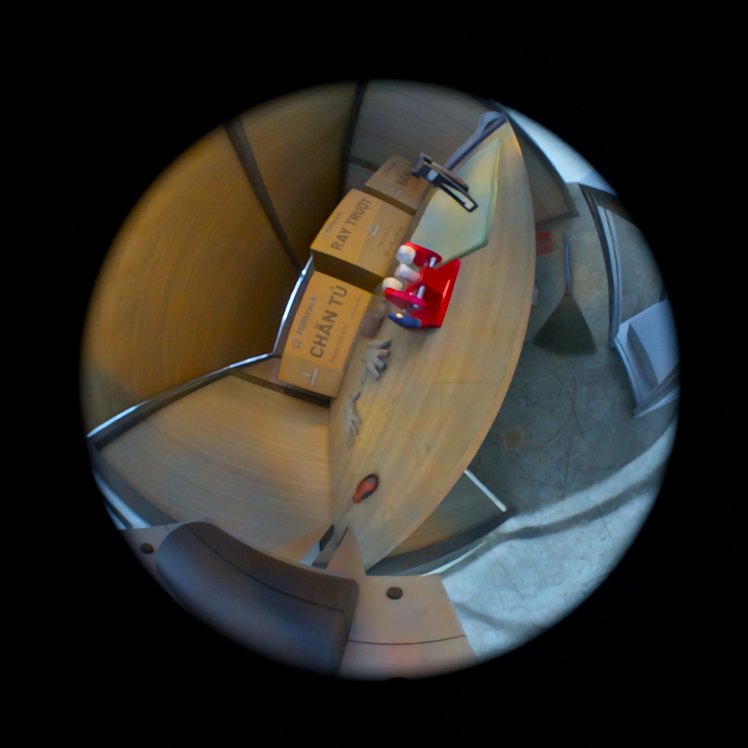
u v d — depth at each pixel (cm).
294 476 46.0
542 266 62.8
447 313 19.5
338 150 44.8
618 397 20.5
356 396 46.2
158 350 25.3
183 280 26.8
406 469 17.4
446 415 14.9
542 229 54.9
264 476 39.2
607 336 26.9
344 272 85.9
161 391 29.7
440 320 19.8
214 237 30.0
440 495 12.4
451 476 11.9
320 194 82.4
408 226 72.4
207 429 39.7
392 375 29.9
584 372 39.6
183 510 12.4
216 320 59.7
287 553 5.4
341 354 83.7
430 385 18.8
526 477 53.8
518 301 9.9
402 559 26.0
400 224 71.0
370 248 71.8
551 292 58.8
